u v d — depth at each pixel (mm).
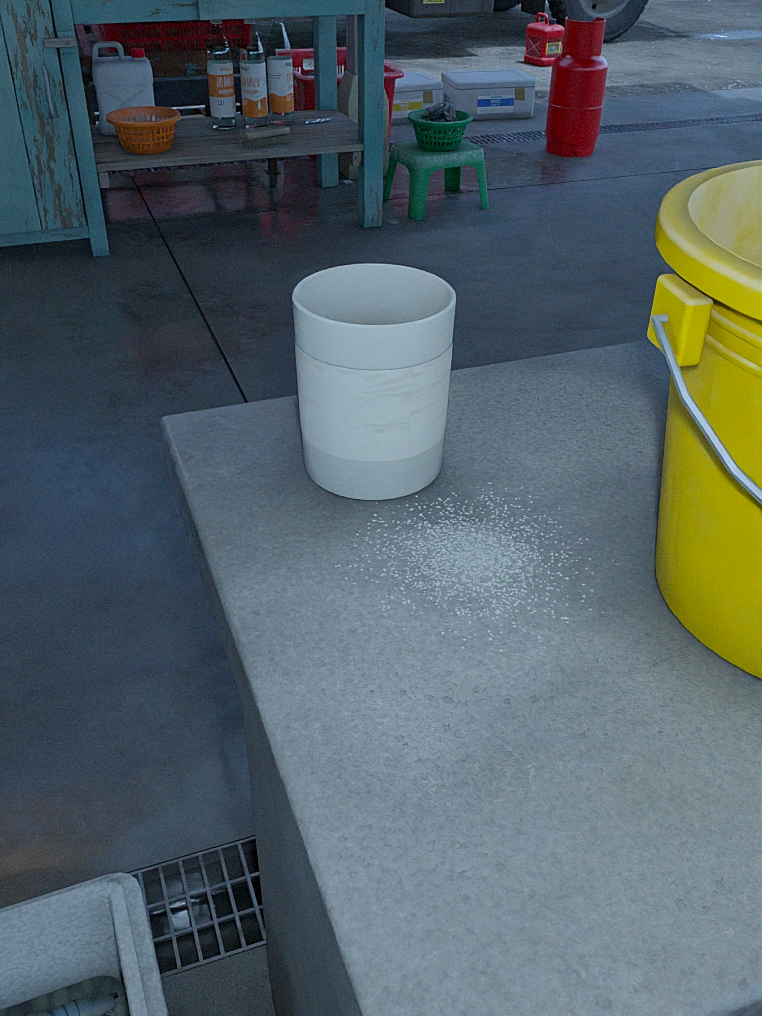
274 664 460
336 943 350
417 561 528
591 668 461
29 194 2719
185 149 2914
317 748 418
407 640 475
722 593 445
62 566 1665
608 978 335
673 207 414
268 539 542
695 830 386
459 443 633
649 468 611
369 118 2960
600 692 448
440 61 5610
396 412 539
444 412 571
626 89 5036
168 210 3276
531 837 382
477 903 358
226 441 630
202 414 660
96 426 2064
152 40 3271
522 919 353
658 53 5938
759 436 387
